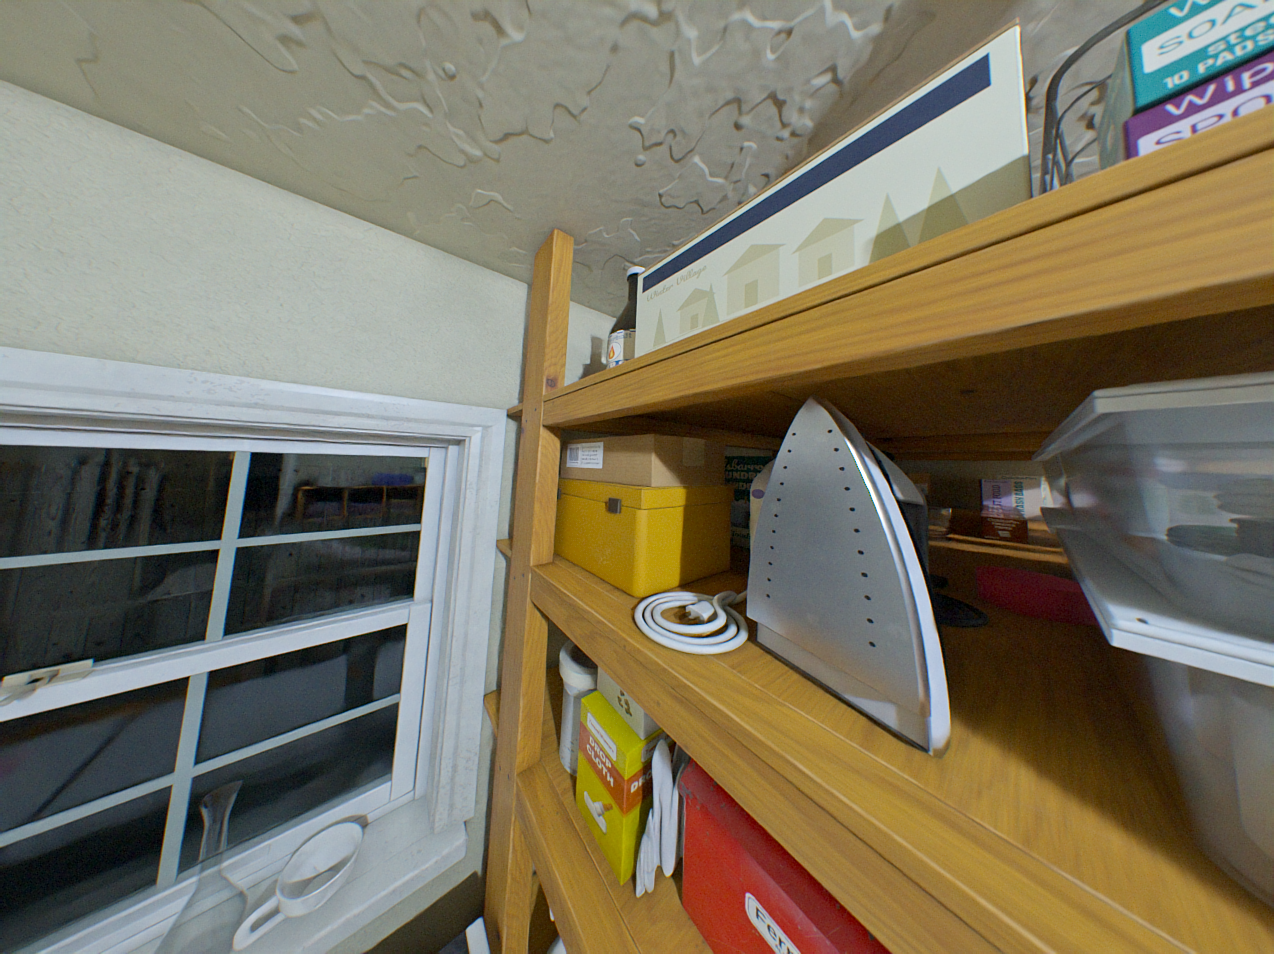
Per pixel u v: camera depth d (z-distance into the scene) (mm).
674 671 233
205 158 408
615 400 327
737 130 357
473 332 605
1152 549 253
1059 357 244
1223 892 116
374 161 406
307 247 466
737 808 287
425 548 626
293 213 458
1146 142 117
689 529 408
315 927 418
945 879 119
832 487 211
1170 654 117
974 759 167
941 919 120
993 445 706
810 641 216
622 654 282
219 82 324
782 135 361
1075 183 110
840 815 146
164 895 411
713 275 319
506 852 435
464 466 586
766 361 198
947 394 369
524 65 303
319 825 502
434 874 491
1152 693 223
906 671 169
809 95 322
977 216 178
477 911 570
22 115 333
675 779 347
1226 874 121
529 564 464
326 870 471
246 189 430
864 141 225
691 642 263
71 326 346
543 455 480
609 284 670
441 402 548
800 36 278
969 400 396
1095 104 323
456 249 572
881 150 217
